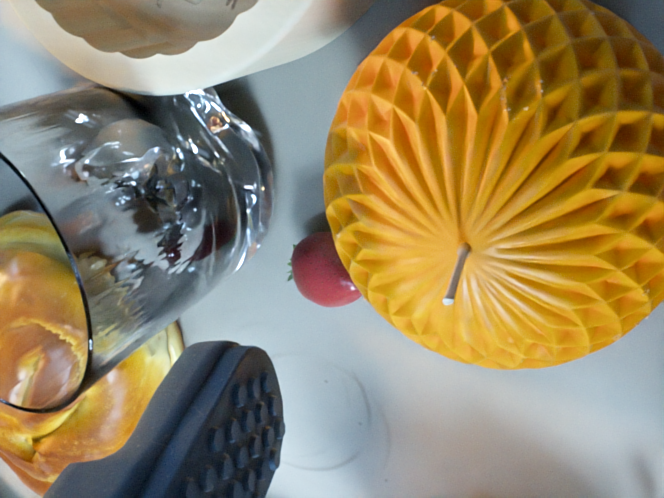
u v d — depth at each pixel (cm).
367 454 25.3
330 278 19.9
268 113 21.6
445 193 11.8
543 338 12.8
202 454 7.4
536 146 11.2
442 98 11.9
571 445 21.4
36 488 28.9
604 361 19.8
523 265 11.7
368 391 24.1
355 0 17.2
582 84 11.3
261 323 25.1
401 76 12.5
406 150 12.2
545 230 11.4
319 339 24.2
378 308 14.6
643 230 11.7
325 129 20.9
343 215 14.0
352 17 18.3
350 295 20.1
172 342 26.1
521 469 22.6
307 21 15.7
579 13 12.3
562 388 20.8
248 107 21.8
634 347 19.3
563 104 11.4
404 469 24.8
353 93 13.8
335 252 20.1
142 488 6.7
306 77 20.5
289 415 26.3
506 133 11.3
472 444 23.1
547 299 12.0
